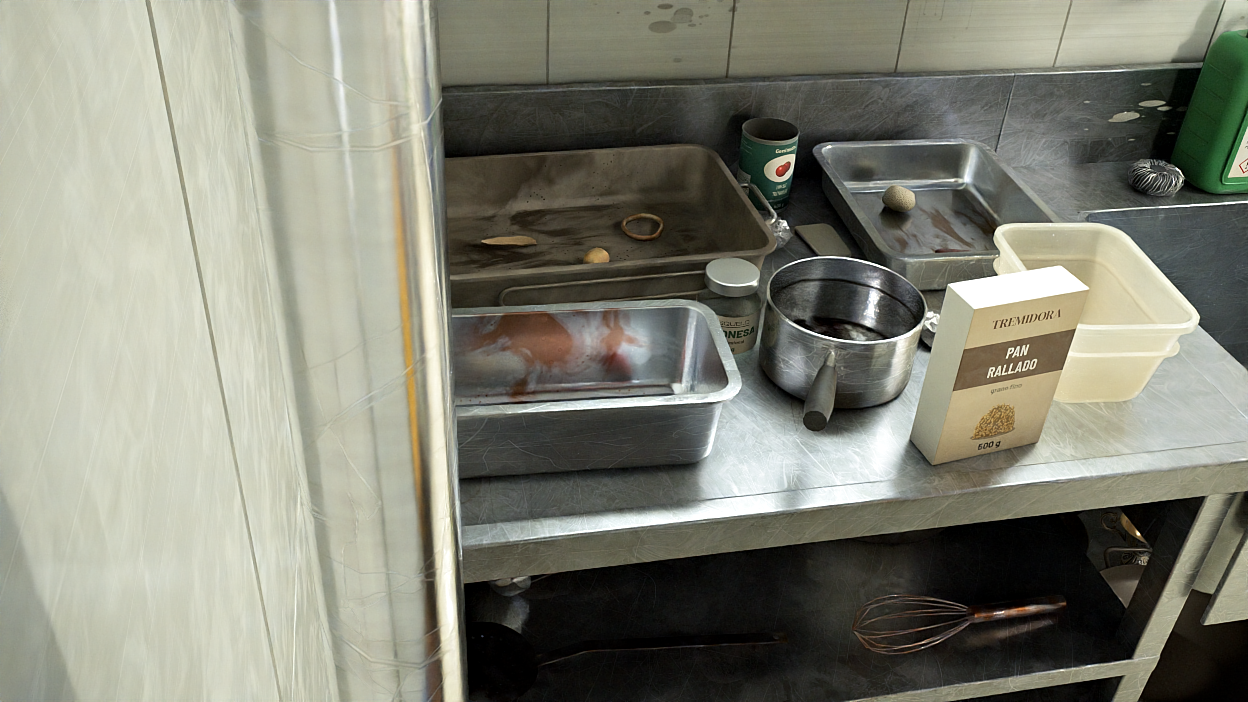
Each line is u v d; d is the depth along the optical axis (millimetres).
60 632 177
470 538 1032
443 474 154
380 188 124
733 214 1474
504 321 1170
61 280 193
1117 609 1472
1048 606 1443
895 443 1186
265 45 115
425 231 132
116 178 240
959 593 1480
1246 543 1271
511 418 1058
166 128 302
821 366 1196
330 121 118
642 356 1219
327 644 173
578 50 1519
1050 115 1702
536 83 1534
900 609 1453
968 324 1062
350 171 122
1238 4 1689
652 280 1341
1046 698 1698
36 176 184
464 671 185
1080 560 1541
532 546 1039
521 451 1086
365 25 113
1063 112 1704
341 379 137
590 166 1546
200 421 318
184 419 294
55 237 192
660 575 1479
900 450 1177
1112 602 1481
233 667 340
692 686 1339
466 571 1040
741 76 1590
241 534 379
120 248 238
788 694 1336
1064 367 1213
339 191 123
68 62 209
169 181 300
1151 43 1697
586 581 1464
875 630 1422
